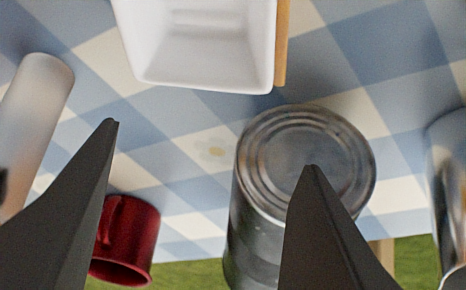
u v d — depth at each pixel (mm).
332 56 324
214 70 295
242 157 341
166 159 469
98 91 399
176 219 578
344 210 87
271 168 337
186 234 610
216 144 434
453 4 271
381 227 511
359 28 300
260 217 327
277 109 365
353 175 338
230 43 296
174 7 282
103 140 84
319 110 367
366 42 308
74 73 384
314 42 317
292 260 94
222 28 289
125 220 525
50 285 55
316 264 84
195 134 426
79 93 405
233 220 383
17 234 59
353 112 367
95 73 380
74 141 471
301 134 354
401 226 502
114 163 493
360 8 287
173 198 534
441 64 311
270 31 249
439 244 313
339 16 295
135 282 560
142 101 400
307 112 364
